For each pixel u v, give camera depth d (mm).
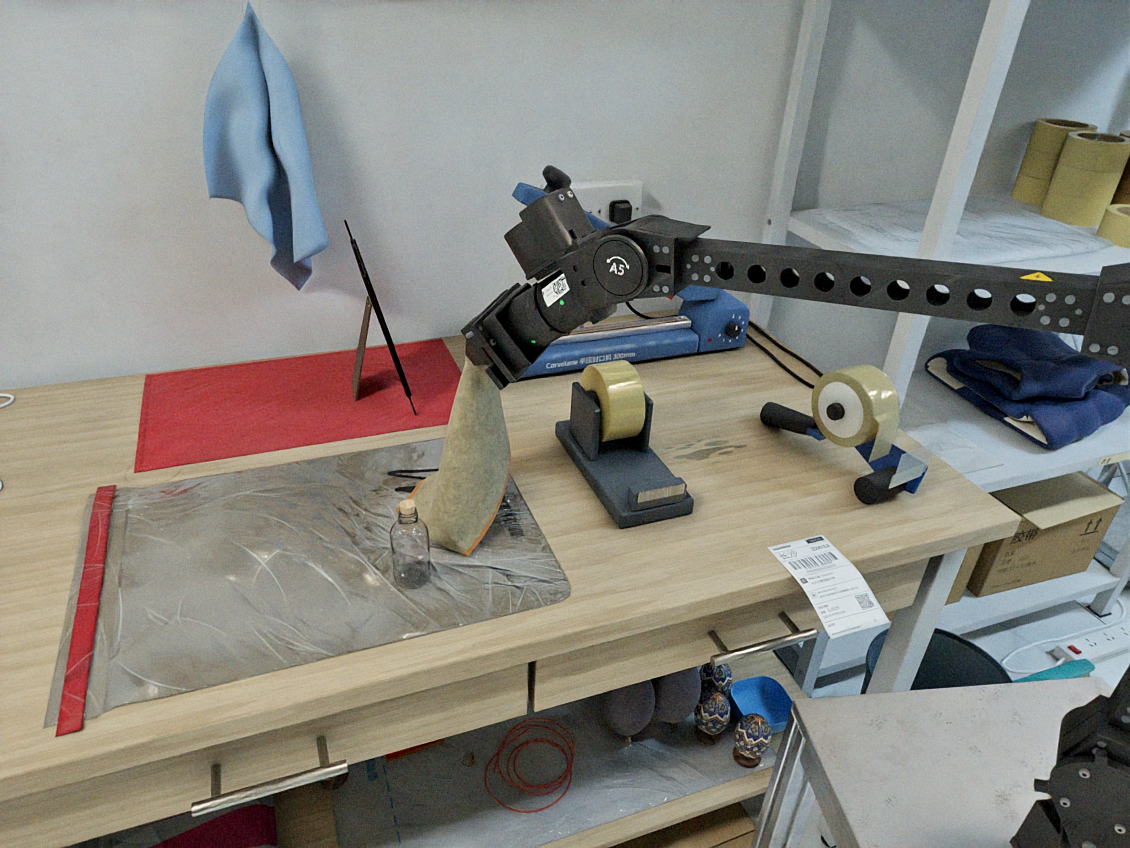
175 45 1028
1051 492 1752
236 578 841
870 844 762
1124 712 630
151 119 1061
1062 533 1744
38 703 700
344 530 914
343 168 1178
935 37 1417
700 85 1308
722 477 1033
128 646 758
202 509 937
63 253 1106
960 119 1037
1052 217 1479
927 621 1094
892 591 1008
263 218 1099
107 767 673
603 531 930
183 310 1202
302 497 963
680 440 1105
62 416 1096
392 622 797
